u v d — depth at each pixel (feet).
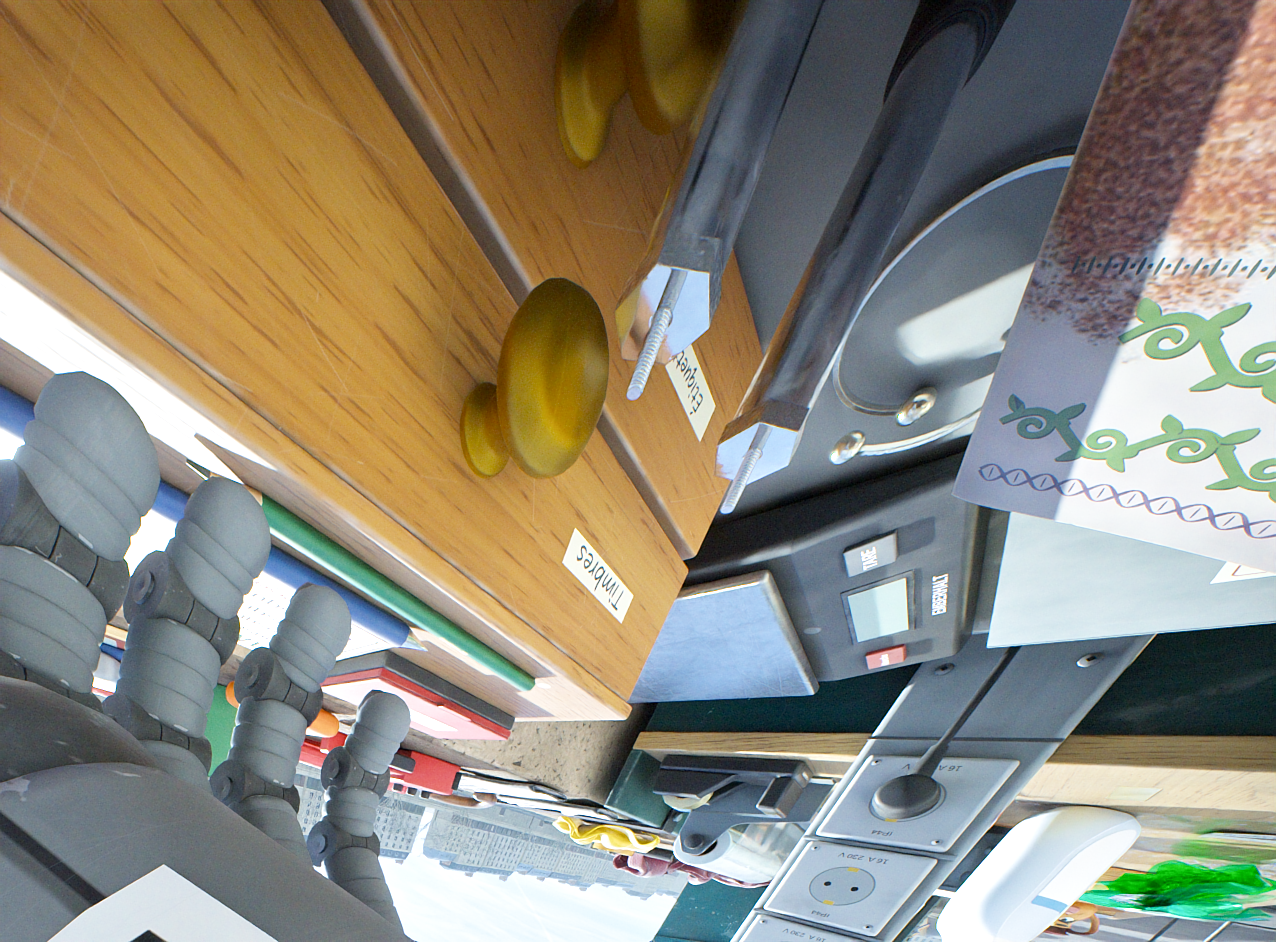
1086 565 0.672
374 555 0.427
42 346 0.281
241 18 0.244
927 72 0.308
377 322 0.334
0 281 0.246
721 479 0.599
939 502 0.628
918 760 1.168
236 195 0.271
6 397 0.320
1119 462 0.335
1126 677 1.041
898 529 0.676
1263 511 0.311
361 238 0.309
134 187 0.251
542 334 0.317
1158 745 0.996
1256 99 0.195
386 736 0.309
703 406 0.526
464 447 0.406
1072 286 0.272
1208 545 0.349
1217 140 0.208
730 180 0.277
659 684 1.287
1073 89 0.342
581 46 0.313
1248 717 0.935
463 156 0.317
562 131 0.337
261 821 0.289
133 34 0.230
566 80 0.321
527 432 0.354
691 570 0.845
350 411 0.351
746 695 1.223
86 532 0.189
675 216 0.287
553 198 0.356
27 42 0.216
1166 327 0.265
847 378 0.559
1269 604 0.664
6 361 0.300
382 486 0.388
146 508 0.200
